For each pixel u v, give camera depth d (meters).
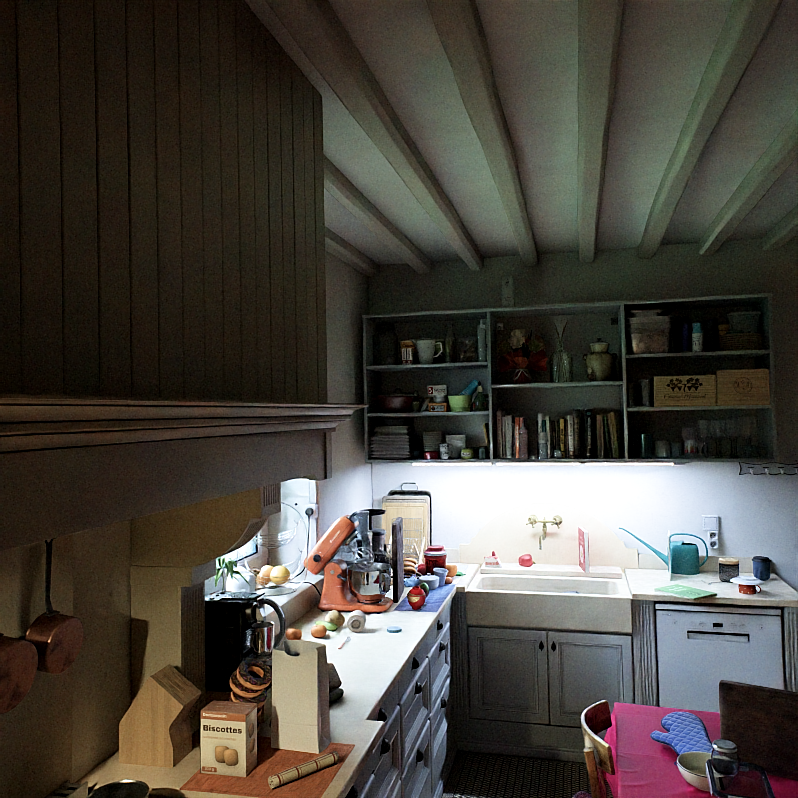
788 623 3.752
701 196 3.497
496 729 4.078
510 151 2.680
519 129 2.615
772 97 2.406
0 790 1.739
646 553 4.499
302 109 2.130
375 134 2.437
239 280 1.701
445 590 4.020
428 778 3.318
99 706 2.119
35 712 1.849
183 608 2.243
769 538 4.343
